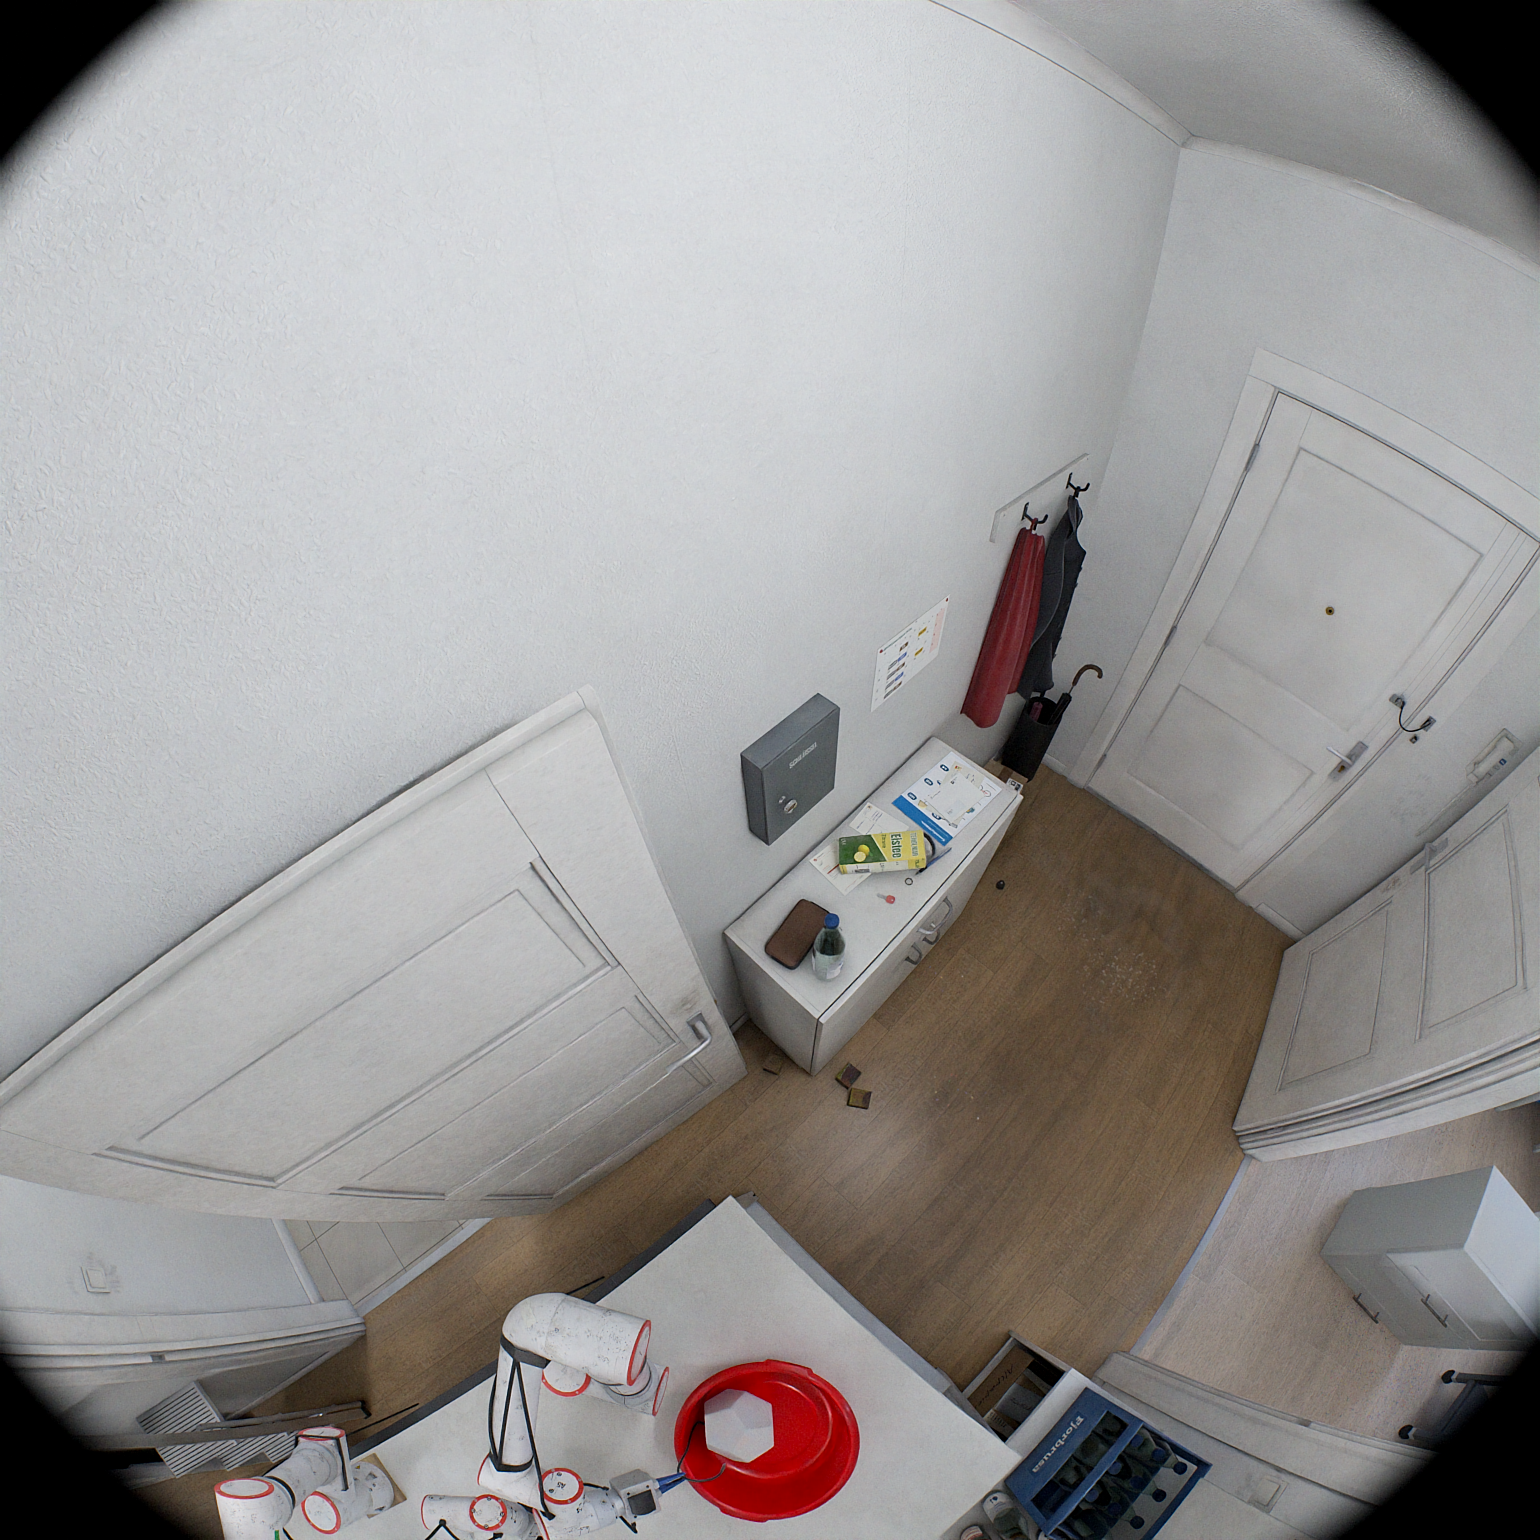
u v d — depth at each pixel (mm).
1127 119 773
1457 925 1127
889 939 1515
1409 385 938
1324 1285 1280
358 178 265
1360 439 1145
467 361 423
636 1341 654
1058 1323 1461
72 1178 348
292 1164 656
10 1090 281
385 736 573
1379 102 288
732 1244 1177
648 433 604
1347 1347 1074
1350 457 1200
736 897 1516
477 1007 728
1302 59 290
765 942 1530
